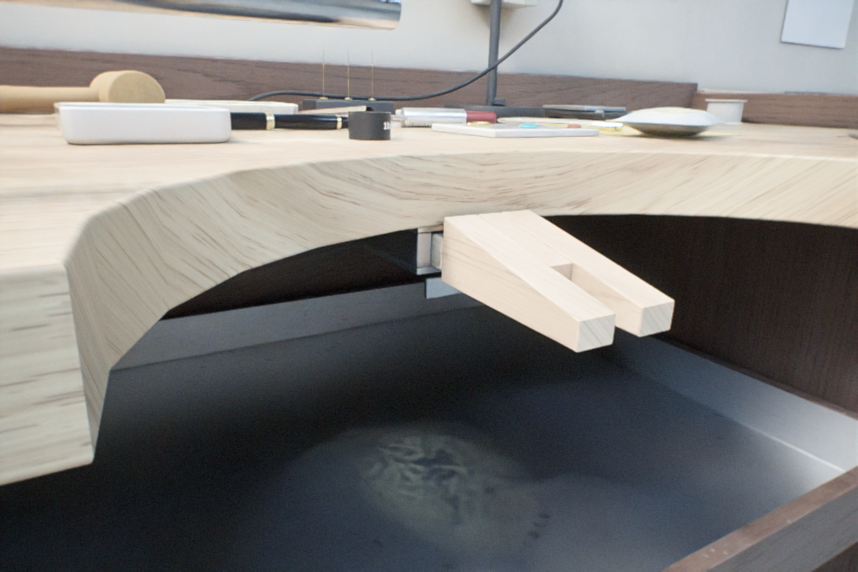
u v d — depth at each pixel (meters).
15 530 0.403
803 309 0.523
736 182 0.388
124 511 0.424
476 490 0.458
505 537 0.410
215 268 0.224
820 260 0.507
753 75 1.136
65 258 0.110
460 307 0.845
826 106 0.869
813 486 0.475
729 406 0.575
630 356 0.668
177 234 0.200
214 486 0.454
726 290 0.581
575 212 0.385
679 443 0.529
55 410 0.112
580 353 0.710
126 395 0.583
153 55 0.619
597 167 0.380
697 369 0.599
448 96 0.803
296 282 0.764
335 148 0.330
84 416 0.115
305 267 0.765
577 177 0.379
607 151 0.379
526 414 0.570
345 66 0.722
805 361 0.527
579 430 0.545
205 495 0.443
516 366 0.671
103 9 0.165
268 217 0.253
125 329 0.165
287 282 0.758
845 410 0.496
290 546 0.396
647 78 1.000
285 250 0.266
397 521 0.422
